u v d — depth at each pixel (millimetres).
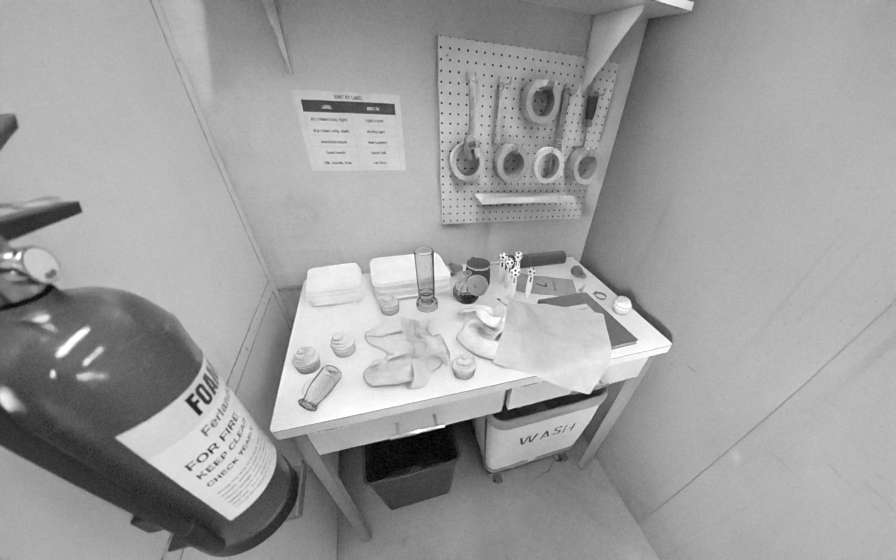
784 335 711
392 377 710
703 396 943
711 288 867
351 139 864
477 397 803
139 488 271
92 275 363
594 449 1379
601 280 1326
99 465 239
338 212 978
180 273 535
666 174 943
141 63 493
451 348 851
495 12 784
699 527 1023
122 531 344
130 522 355
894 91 481
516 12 798
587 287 1178
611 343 896
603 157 1154
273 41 688
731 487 893
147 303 264
